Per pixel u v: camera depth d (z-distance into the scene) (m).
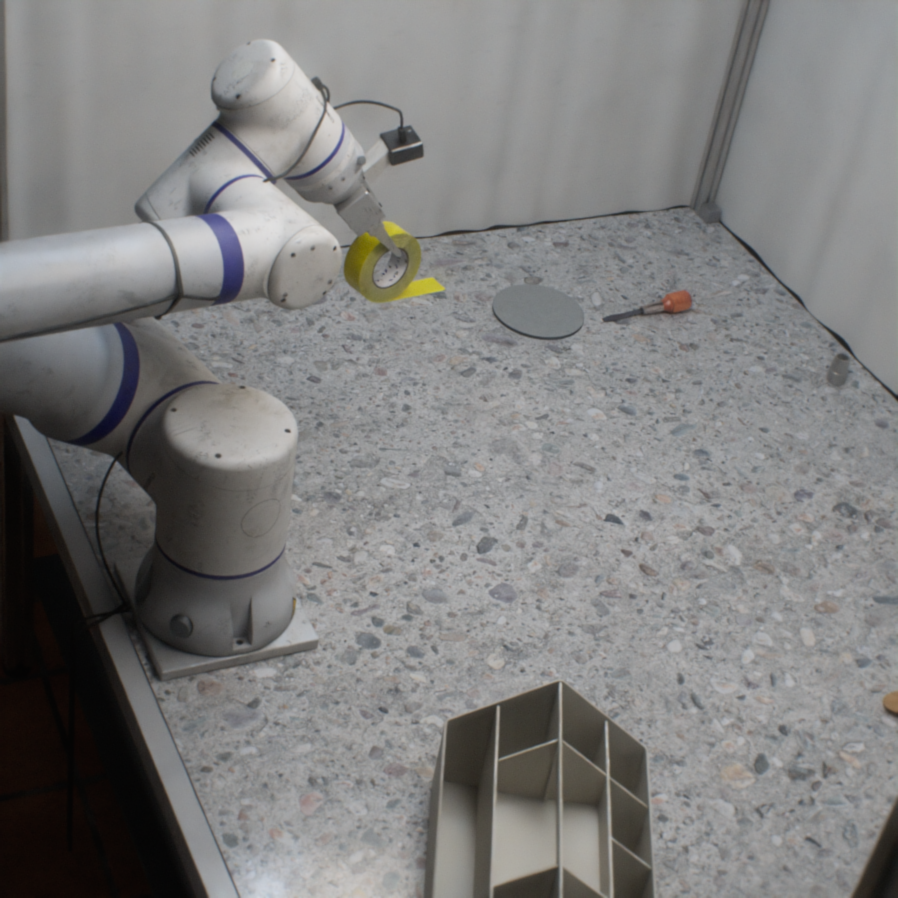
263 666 2.109
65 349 1.942
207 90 2.607
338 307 2.743
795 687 2.213
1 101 2.429
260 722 2.038
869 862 0.814
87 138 2.567
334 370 2.609
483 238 2.972
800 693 2.206
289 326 2.683
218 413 1.999
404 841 1.931
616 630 2.249
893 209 2.717
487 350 2.708
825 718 2.177
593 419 2.605
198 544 2.007
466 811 1.973
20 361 1.891
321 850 1.905
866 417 2.712
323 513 2.348
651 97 2.978
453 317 2.768
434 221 2.937
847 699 2.210
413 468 2.452
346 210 2.087
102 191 2.632
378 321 2.728
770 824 2.027
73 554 2.220
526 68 2.830
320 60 2.652
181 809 1.925
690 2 2.879
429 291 2.276
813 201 2.888
